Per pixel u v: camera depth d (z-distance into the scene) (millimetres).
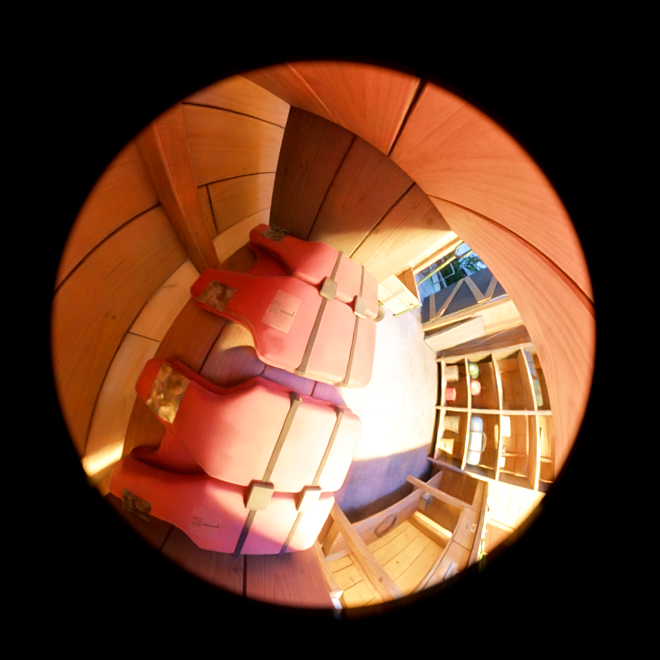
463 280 1396
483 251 86
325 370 213
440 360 1674
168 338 152
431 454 1138
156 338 171
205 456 92
